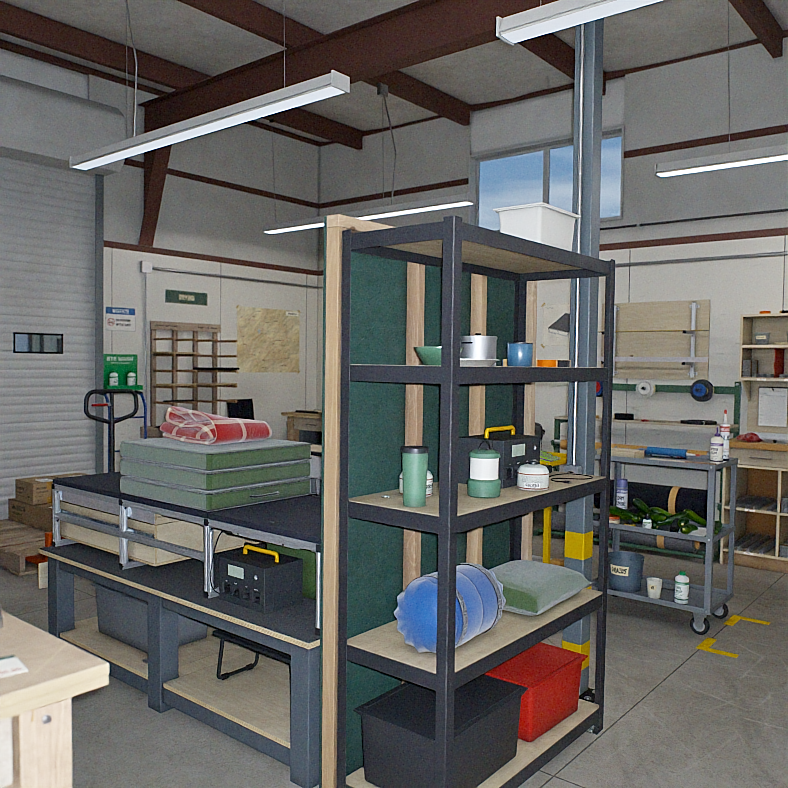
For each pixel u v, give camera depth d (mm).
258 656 3224
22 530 5709
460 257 2100
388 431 2634
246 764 2681
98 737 2854
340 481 2364
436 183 7809
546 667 2796
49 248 6418
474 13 4761
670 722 3038
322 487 2401
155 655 3069
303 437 8374
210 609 2785
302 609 2788
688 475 6255
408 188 8041
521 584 2684
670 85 6279
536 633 2523
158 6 5408
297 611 2765
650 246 6414
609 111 6637
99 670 1298
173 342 7395
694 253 6185
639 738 2904
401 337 2671
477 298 2975
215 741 2842
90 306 6708
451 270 2082
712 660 3690
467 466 2706
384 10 5447
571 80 6771
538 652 2943
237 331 8033
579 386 3214
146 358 7173
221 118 4016
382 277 2580
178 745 2806
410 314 2675
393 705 2424
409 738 2274
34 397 6336
